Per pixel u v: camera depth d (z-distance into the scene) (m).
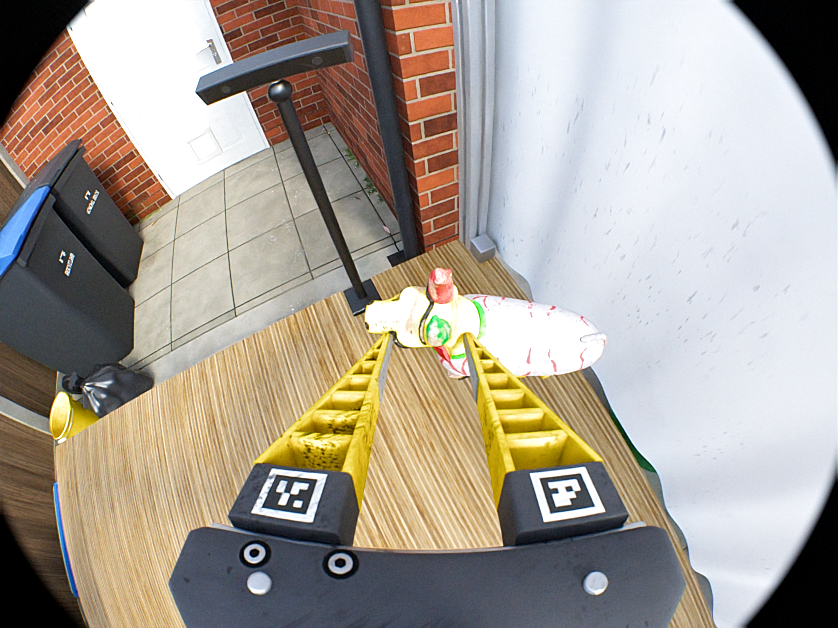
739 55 0.102
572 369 0.236
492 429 0.114
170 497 0.486
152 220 2.185
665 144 0.217
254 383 0.587
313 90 2.143
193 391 0.592
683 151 0.205
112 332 1.400
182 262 1.851
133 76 1.341
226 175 2.275
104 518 0.456
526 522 0.073
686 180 0.219
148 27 1.128
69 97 1.103
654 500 0.404
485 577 0.057
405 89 0.822
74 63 0.948
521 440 0.105
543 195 0.452
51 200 0.982
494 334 0.229
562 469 0.088
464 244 0.687
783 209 0.133
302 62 0.250
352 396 0.137
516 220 0.542
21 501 0.712
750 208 0.166
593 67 0.241
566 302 0.498
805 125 0.083
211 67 1.621
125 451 0.536
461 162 0.515
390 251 1.656
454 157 1.106
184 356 1.504
